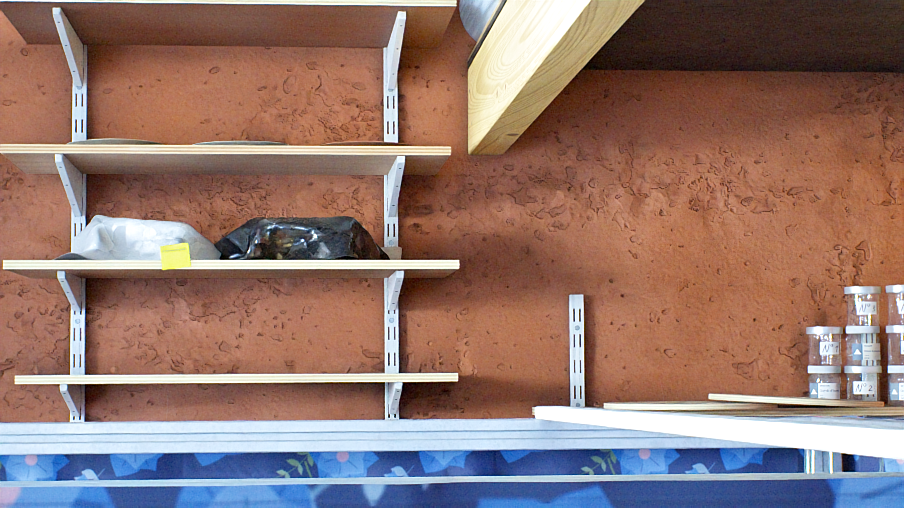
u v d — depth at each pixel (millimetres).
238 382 3364
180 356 3604
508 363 3650
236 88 3646
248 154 3297
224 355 3610
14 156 3306
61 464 2448
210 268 3270
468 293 3653
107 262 3256
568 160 3689
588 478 838
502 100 3089
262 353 3611
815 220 3725
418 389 3632
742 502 814
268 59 3653
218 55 3647
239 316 3613
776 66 3679
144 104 3629
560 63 2643
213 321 3608
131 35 3512
